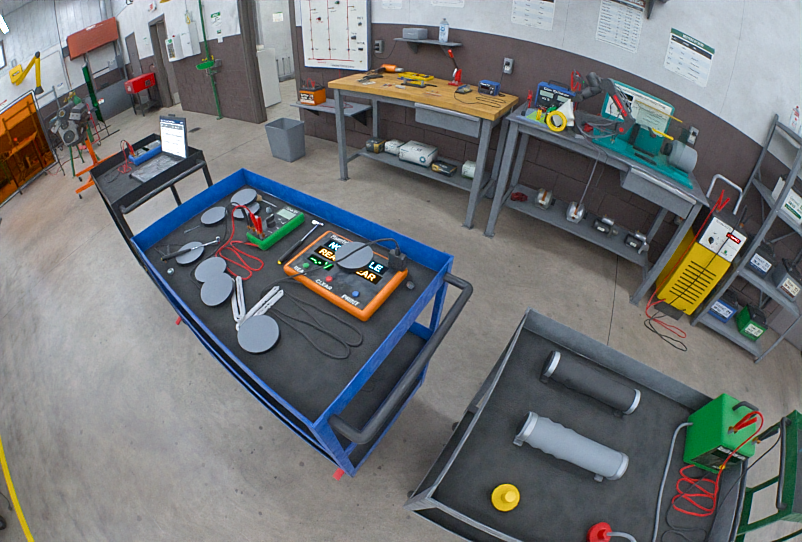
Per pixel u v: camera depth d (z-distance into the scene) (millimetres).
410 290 801
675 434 480
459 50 2051
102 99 5632
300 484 1089
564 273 1972
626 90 1326
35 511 554
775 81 632
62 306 1658
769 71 636
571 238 2243
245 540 872
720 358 1335
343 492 1075
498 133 2308
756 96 821
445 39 1952
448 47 2038
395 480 1118
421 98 1847
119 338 1533
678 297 1490
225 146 3507
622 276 1943
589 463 454
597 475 462
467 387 1430
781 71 547
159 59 4768
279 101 4749
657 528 328
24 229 2478
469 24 1869
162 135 1328
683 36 1008
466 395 1400
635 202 1900
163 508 895
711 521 274
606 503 416
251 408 1329
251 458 1152
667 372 1356
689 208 1203
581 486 458
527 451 533
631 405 525
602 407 581
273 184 1077
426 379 1468
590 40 1457
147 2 3713
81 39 4151
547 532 400
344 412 897
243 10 2874
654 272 1549
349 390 561
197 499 968
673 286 1529
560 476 483
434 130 2634
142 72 5433
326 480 1110
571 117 1423
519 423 580
